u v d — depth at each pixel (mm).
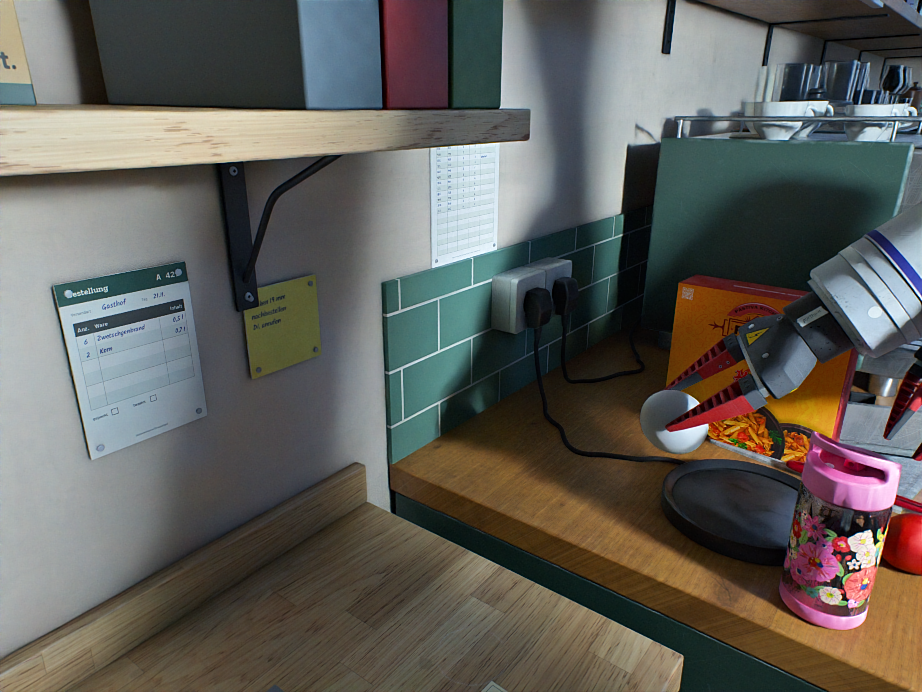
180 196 570
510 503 788
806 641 593
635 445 923
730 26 1538
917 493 815
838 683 583
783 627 608
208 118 318
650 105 1289
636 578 681
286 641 614
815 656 589
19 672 532
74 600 575
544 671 583
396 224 790
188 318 594
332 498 774
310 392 738
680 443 658
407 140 428
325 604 658
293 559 722
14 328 492
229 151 330
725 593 647
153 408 586
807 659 594
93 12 475
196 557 648
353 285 755
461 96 477
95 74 500
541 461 880
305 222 682
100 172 516
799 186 1051
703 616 646
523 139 535
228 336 638
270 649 606
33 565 541
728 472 826
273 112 346
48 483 536
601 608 721
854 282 562
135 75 466
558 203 1088
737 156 1093
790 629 605
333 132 379
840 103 1408
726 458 891
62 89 485
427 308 857
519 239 1016
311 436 754
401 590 677
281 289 669
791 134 1122
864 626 611
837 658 578
